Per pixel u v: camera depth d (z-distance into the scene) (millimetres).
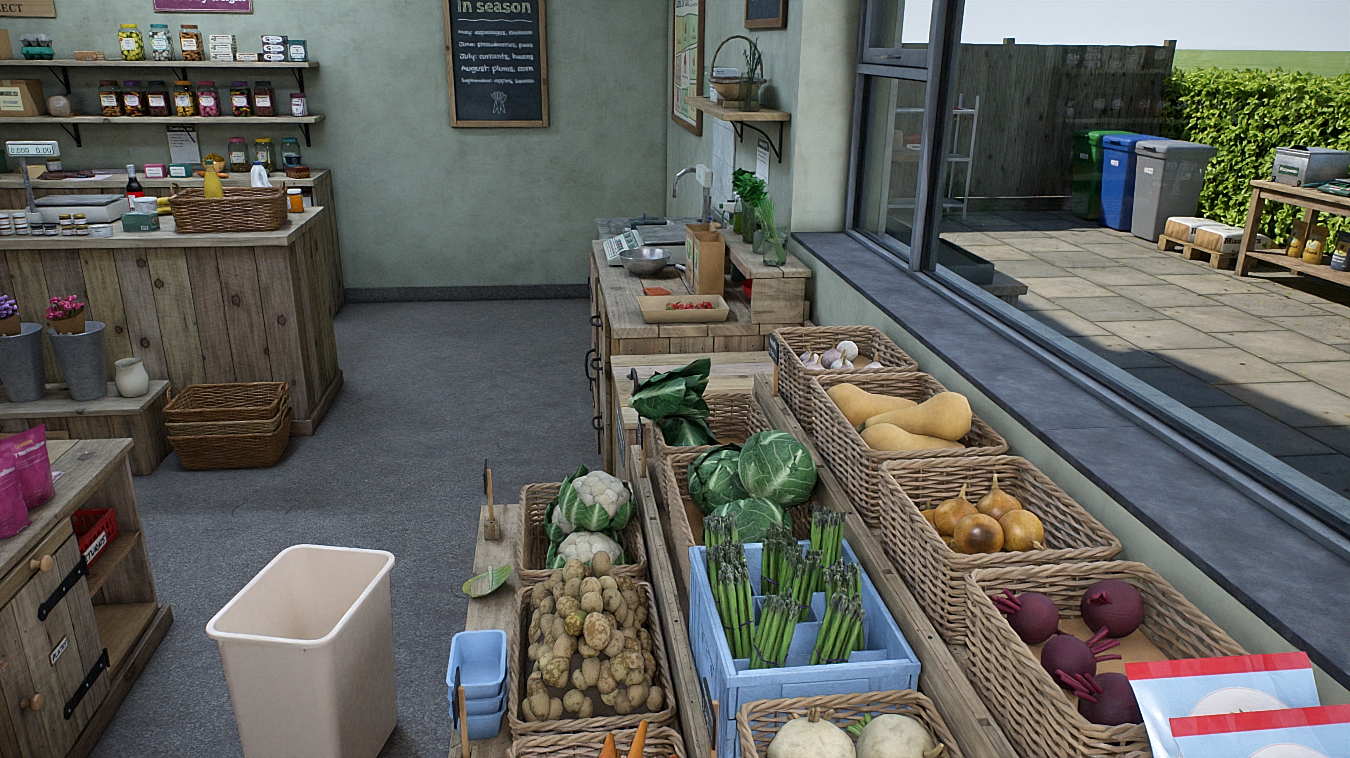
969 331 2098
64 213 4140
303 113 5829
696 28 4839
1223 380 5143
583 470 2099
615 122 6257
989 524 1357
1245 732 870
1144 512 1299
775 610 1269
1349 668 978
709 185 3522
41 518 2258
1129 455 1477
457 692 1424
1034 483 1522
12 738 2061
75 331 3752
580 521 1981
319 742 2135
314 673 2060
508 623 1870
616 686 1482
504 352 5468
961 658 1307
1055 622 1173
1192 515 1291
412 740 2454
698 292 3136
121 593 2839
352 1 5815
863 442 1626
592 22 6028
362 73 5962
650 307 3027
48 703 2209
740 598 1350
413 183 6230
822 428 1901
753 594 1503
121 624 2751
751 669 1313
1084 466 1441
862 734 1185
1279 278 7399
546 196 6367
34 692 2154
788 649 1304
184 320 4066
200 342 4113
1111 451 1490
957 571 1376
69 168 5940
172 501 3689
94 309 4002
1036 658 1061
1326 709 892
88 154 5926
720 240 3198
